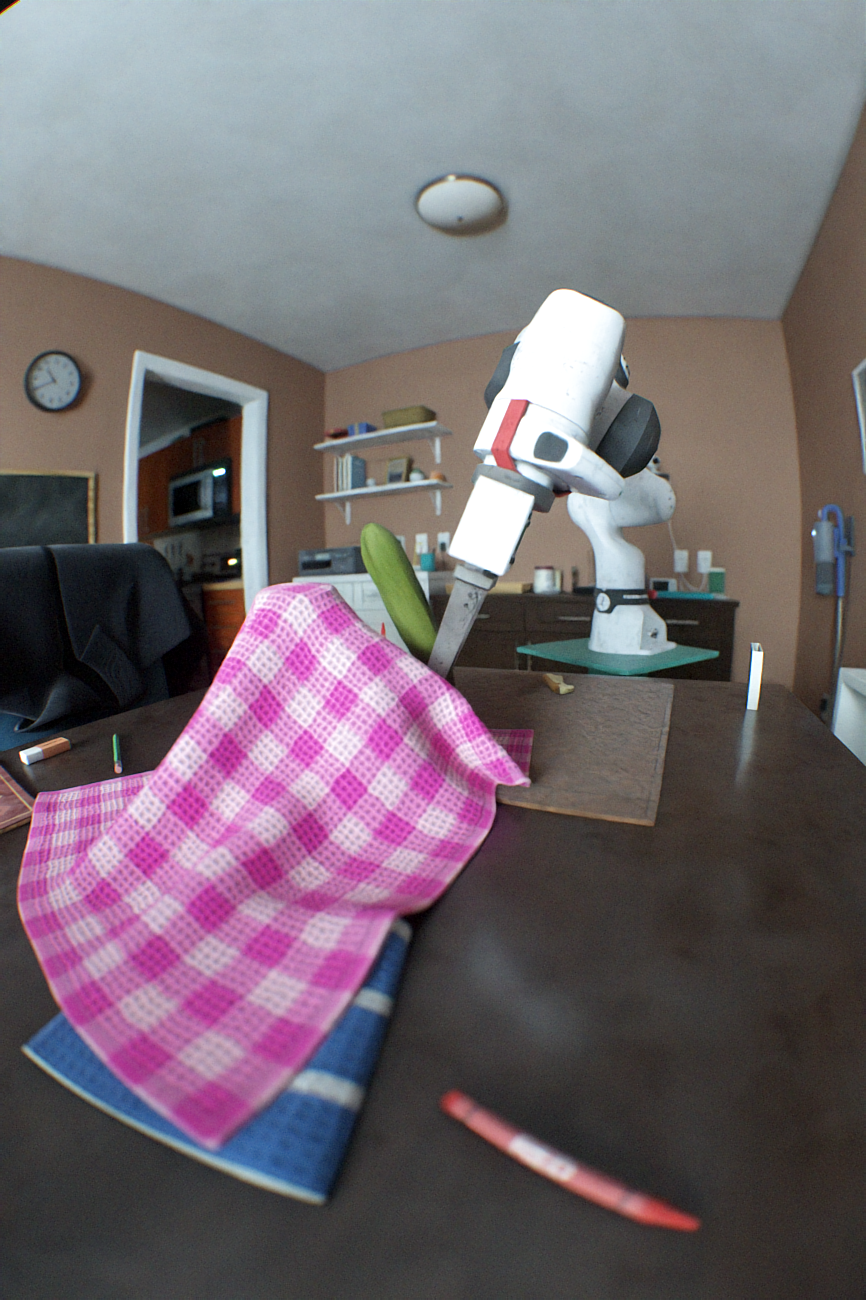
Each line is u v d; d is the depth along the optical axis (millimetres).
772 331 1904
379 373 2781
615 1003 158
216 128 674
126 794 322
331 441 2998
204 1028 127
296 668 315
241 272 1556
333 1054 124
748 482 2158
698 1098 105
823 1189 51
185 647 921
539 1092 119
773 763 378
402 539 2932
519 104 755
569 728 494
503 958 190
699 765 391
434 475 2638
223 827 253
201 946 172
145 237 1097
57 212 719
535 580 2429
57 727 566
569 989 168
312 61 504
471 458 2681
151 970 149
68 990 121
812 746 406
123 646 681
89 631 625
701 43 371
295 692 311
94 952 151
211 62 394
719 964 169
